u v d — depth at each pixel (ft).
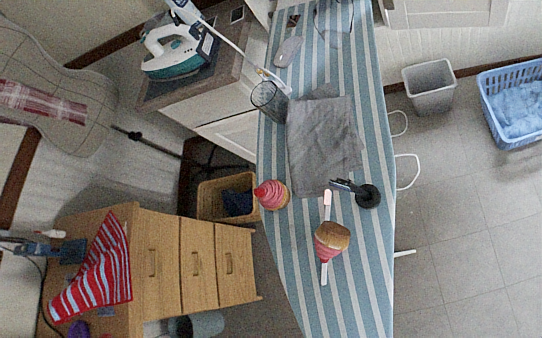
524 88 5.077
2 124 1.278
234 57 2.138
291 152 1.748
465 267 4.053
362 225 1.621
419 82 4.935
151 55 1.803
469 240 4.241
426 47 4.501
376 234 1.601
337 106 1.950
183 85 1.991
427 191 4.579
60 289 1.360
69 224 1.680
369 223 1.629
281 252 1.513
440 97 4.625
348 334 1.325
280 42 2.266
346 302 1.410
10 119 1.220
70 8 1.574
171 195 3.867
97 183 2.407
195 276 2.456
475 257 4.124
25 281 1.193
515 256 4.132
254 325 3.408
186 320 2.952
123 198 2.806
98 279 1.410
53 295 1.314
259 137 1.855
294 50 2.146
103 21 1.913
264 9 2.393
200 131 2.702
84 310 1.249
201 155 4.686
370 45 2.237
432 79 4.975
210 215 3.799
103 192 2.475
